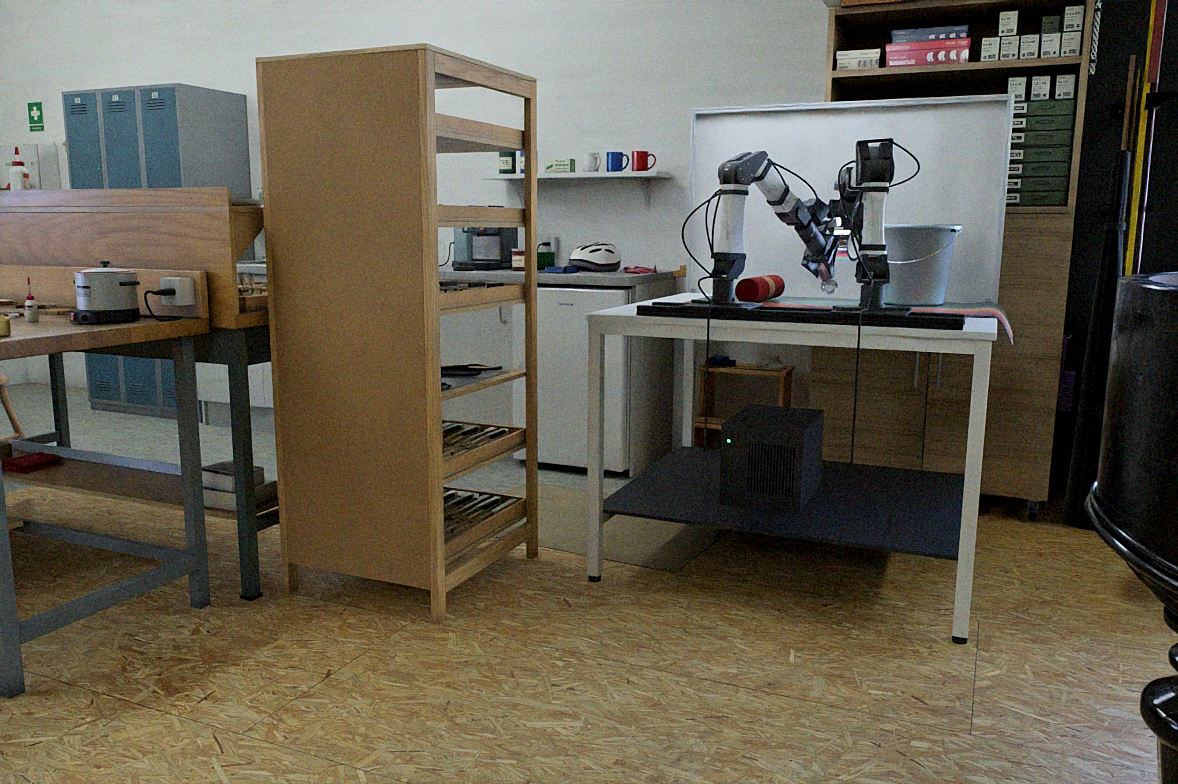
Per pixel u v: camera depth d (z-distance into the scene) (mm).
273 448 4693
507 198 4827
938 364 3579
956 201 3303
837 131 3426
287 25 5220
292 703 2195
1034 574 3041
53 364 3912
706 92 4322
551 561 3134
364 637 2549
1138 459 1043
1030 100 3385
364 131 2475
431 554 2602
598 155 4429
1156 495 1003
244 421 2708
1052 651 2488
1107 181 3724
